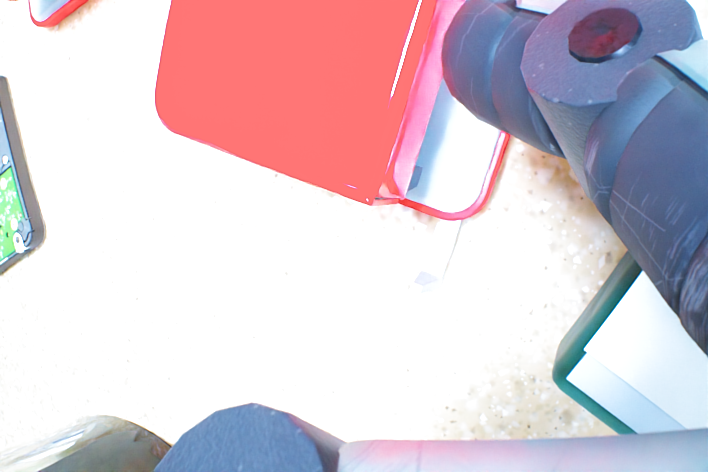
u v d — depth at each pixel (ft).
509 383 0.432
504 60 0.200
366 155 0.318
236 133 0.349
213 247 0.535
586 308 0.386
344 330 0.487
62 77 0.609
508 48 0.198
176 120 0.371
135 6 0.558
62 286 0.631
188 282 0.551
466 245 0.440
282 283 0.508
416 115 0.336
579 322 0.373
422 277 0.414
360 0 0.311
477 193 0.409
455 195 0.413
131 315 0.587
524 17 0.198
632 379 0.319
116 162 0.580
